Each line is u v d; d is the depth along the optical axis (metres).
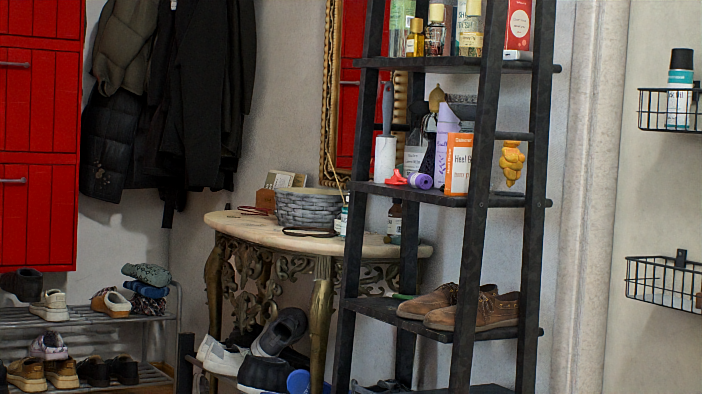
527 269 2.193
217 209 3.806
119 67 3.728
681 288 2.085
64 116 3.771
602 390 2.266
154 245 4.174
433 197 2.176
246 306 2.880
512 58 2.164
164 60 3.662
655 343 2.141
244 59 3.449
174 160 3.626
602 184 2.217
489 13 2.092
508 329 2.226
